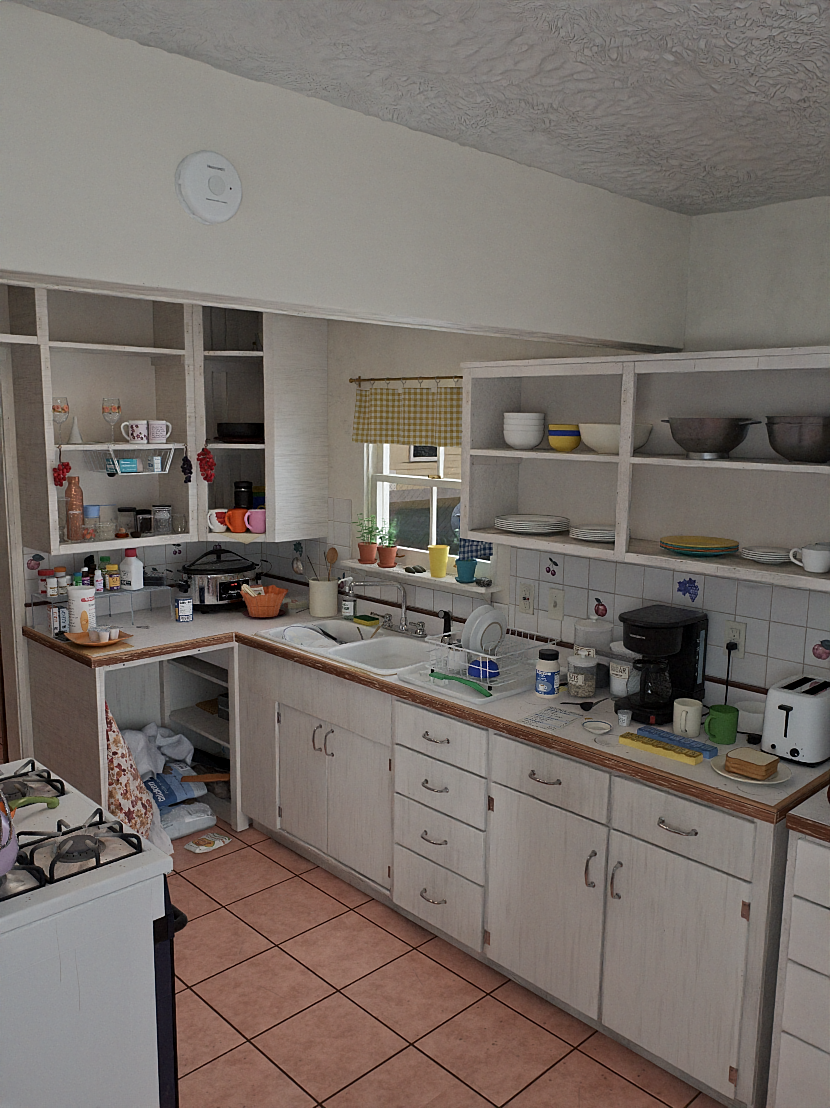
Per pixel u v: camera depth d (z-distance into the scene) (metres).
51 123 1.447
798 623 2.684
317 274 1.844
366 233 1.920
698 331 2.825
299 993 2.879
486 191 2.157
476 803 2.884
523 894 2.776
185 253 1.636
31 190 1.438
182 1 1.380
